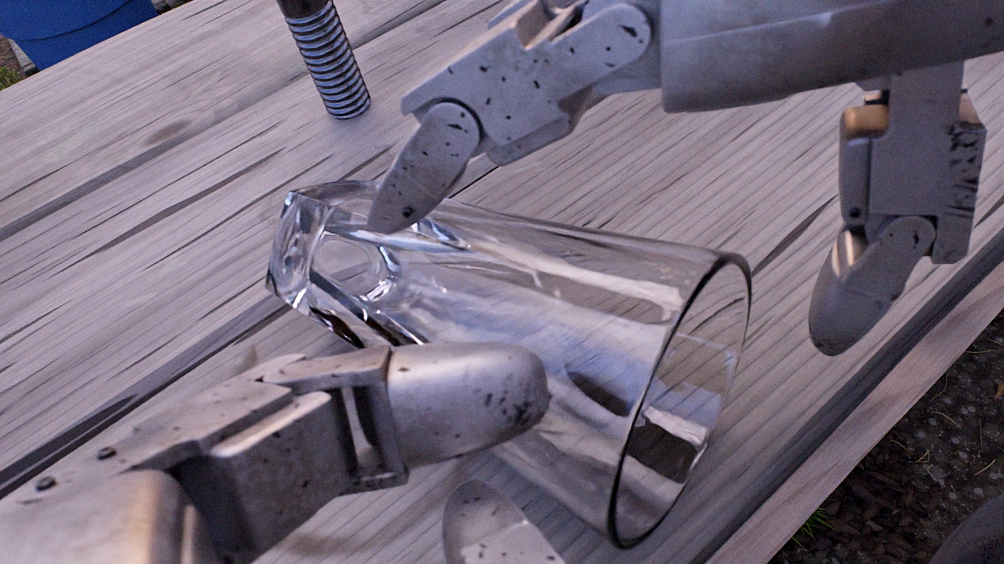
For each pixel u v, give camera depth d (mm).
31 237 346
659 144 311
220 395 123
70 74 456
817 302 184
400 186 165
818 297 183
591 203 293
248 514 105
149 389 273
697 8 112
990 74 302
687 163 299
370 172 335
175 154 372
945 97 134
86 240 337
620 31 121
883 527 928
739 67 116
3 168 394
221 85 415
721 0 110
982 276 260
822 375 222
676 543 197
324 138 359
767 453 209
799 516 732
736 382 227
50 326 299
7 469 255
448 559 118
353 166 338
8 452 260
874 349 225
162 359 277
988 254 245
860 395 225
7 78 2293
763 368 228
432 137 151
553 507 209
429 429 124
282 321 279
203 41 458
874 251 160
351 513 218
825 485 749
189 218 334
